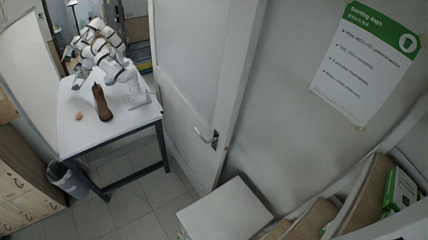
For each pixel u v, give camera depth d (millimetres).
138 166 1811
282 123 672
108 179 1649
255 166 939
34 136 1028
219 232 777
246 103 810
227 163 1205
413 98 260
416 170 275
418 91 245
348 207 260
